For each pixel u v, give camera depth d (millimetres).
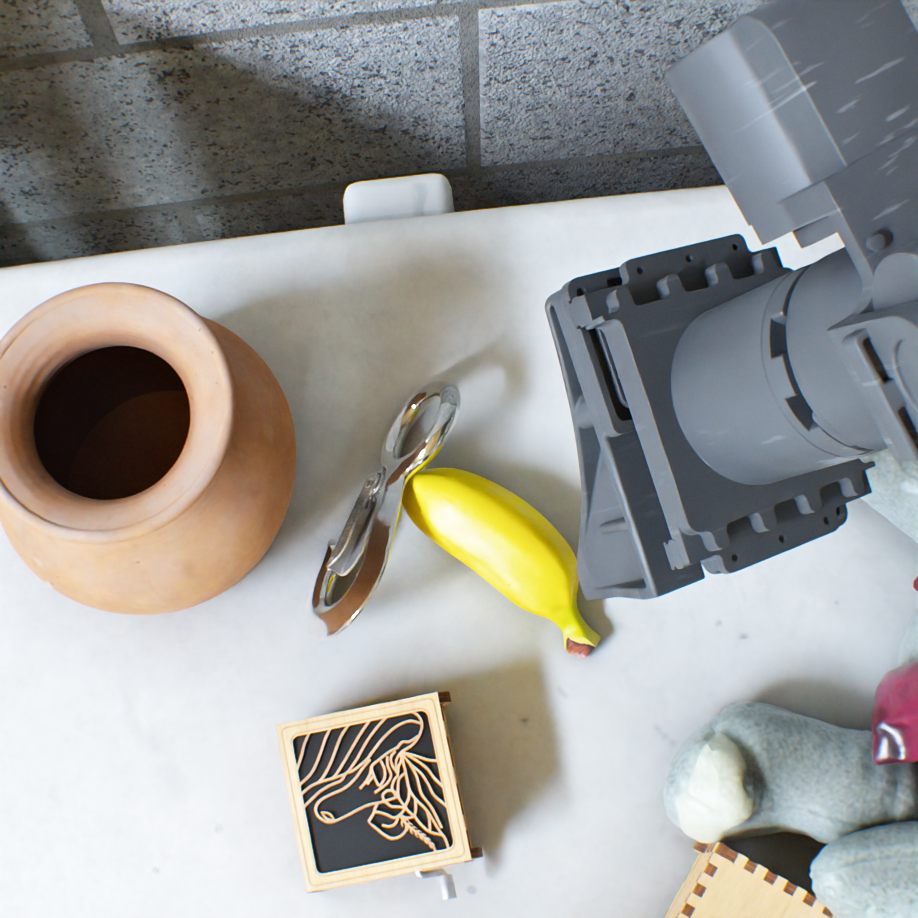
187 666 614
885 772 555
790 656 609
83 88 930
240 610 620
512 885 587
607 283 467
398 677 611
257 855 592
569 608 600
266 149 1040
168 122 986
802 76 343
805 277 402
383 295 656
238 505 551
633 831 591
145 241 1159
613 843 590
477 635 615
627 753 600
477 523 593
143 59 907
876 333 321
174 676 613
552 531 603
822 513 473
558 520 627
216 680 612
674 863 587
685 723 603
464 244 662
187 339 529
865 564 619
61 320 532
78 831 596
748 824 554
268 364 649
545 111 1031
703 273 470
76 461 630
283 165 1066
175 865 592
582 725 604
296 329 653
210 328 528
